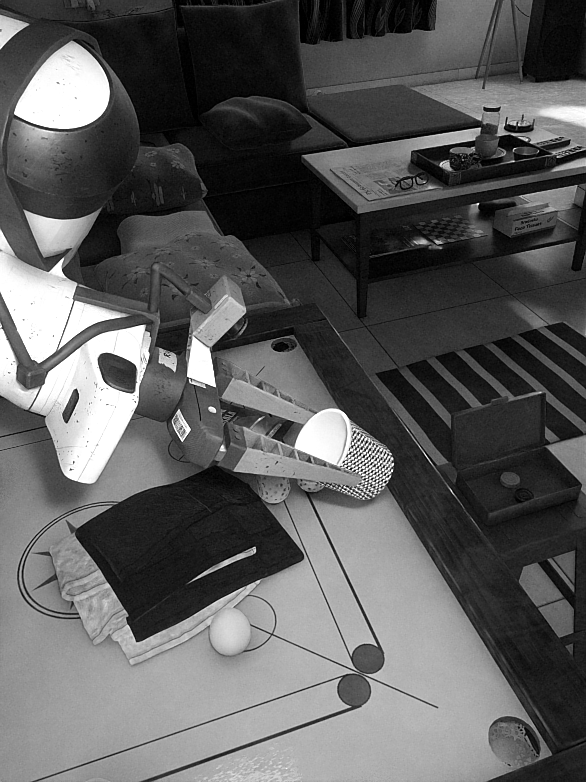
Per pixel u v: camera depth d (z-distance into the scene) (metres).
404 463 0.832
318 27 4.550
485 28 5.077
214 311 0.406
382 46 4.913
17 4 4.079
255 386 0.521
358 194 2.176
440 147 2.397
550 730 0.561
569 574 1.457
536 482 1.071
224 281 0.422
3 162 0.318
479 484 1.075
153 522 0.726
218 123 2.620
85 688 0.632
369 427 0.892
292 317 1.137
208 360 0.429
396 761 0.564
